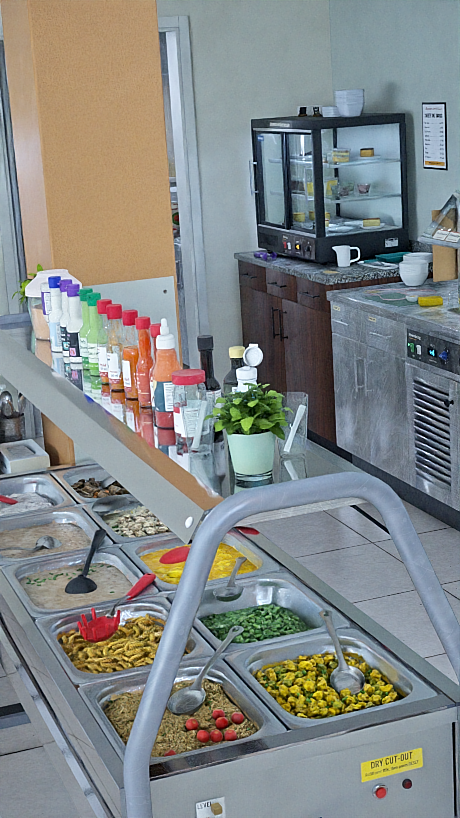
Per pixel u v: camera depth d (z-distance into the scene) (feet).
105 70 11.640
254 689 7.415
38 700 8.221
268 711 7.148
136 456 7.323
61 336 9.978
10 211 22.688
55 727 7.843
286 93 24.031
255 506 6.268
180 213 24.210
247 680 7.530
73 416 8.499
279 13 23.678
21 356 10.204
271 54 23.781
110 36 11.594
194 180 23.705
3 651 9.390
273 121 22.349
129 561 9.522
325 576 16.385
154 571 9.518
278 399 6.805
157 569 9.554
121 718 7.308
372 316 18.629
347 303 19.219
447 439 18.379
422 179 21.681
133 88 11.759
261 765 6.731
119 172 11.869
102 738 6.947
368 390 18.930
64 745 7.631
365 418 19.321
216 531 6.223
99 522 10.411
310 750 6.817
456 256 17.886
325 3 23.944
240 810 6.800
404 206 21.785
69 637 8.445
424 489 17.905
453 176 20.750
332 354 20.532
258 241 23.764
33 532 10.551
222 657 7.875
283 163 22.253
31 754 12.471
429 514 18.373
